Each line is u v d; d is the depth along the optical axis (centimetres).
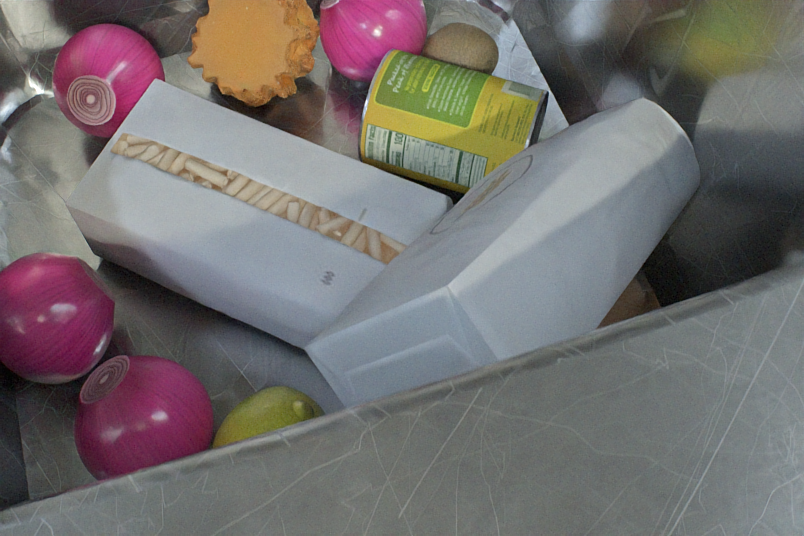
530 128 54.8
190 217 51.7
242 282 50.7
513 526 25.8
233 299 52.0
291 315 50.7
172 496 26.2
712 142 46.9
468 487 26.4
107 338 51.8
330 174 53.5
